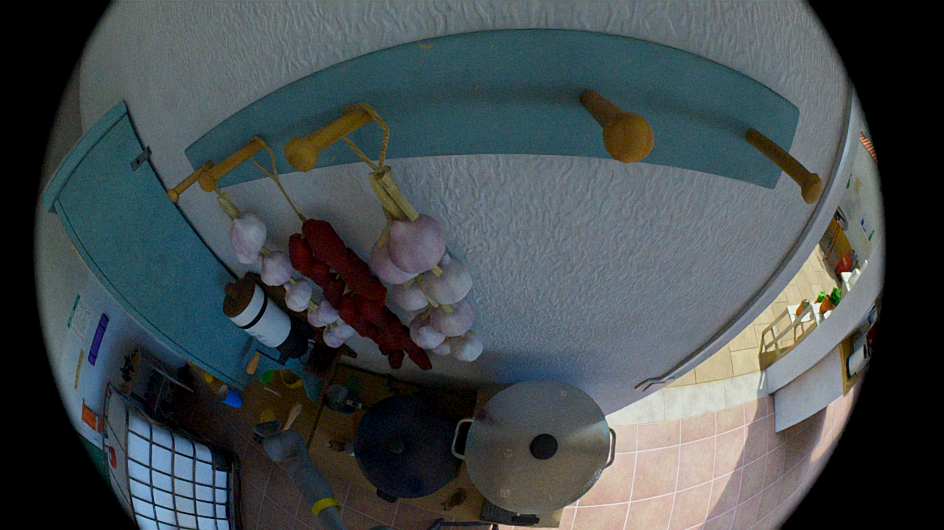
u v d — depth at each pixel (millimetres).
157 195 308
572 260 252
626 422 1243
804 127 59
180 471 558
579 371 490
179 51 119
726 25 59
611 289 272
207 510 531
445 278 247
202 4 85
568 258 251
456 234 261
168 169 289
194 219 403
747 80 68
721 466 702
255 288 443
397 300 296
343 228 294
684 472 832
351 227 289
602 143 141
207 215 368
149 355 1282
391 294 387
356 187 241
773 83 62
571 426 325
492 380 643
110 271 183
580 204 202
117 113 133
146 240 287
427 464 506
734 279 207
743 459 618
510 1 106
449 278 247
